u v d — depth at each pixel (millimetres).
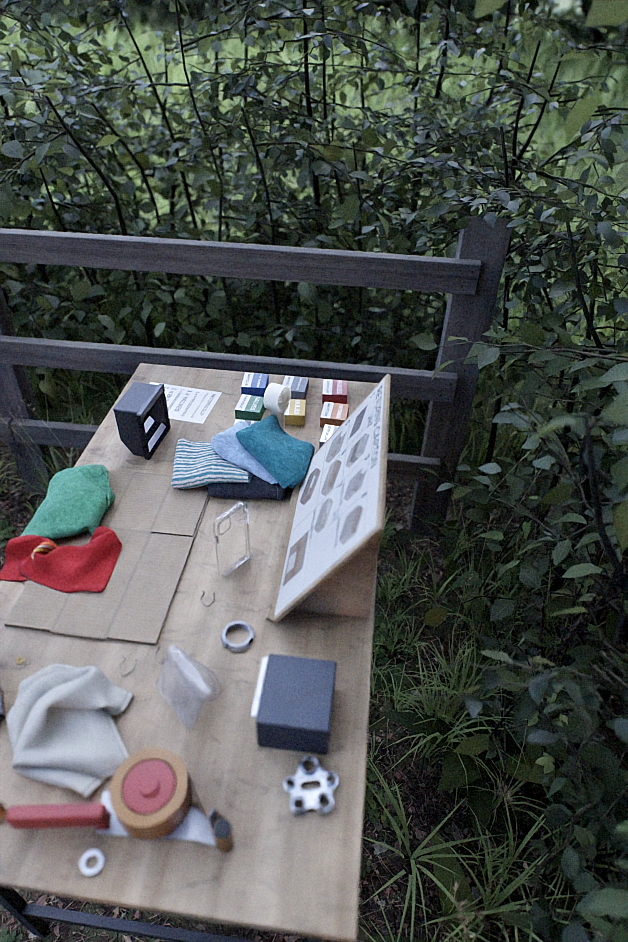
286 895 801
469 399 1945
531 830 1457
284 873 821
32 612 1122
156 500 1354
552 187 1559
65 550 1209
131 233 2467
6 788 894
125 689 1019
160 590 1168
